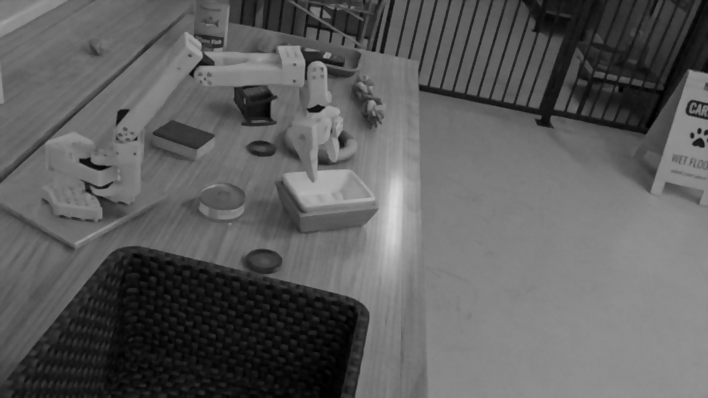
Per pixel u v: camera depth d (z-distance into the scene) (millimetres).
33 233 812
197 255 834
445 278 2246
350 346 585
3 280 734
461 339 1996
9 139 993
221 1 1400
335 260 879
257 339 650
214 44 1421
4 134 1002
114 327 627
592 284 2381
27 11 1381
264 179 1023
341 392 530
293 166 1075
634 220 2865
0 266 752
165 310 650
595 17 5263
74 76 1219
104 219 845
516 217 2695
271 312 636
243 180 1009
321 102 838
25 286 732
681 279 2524
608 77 3733
